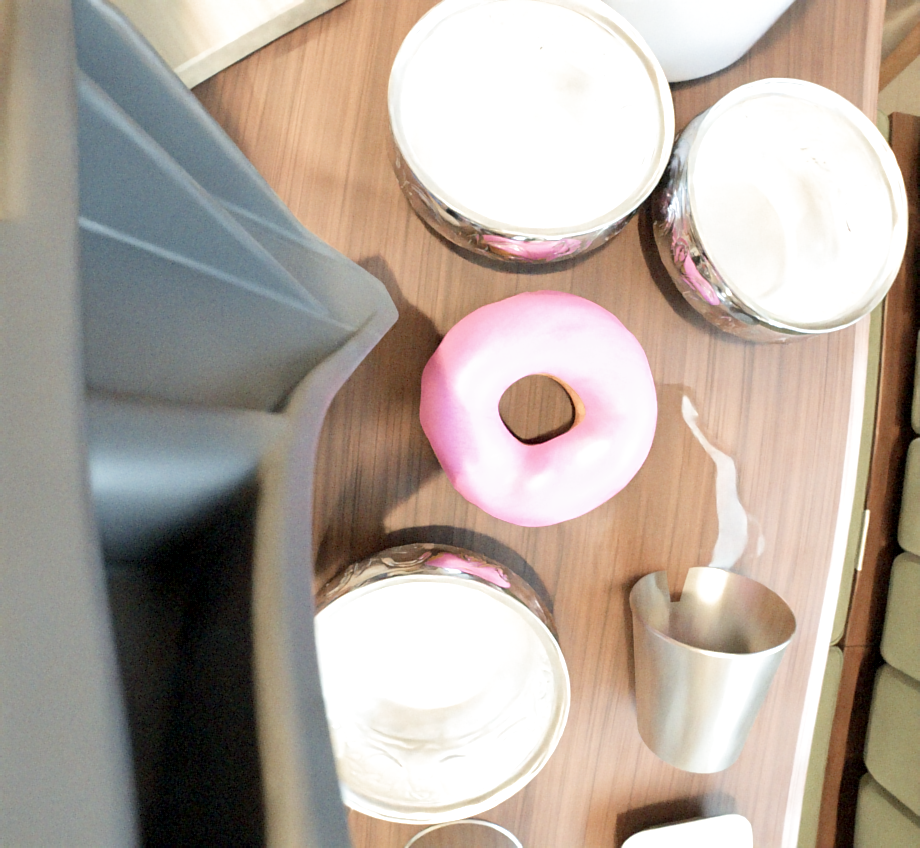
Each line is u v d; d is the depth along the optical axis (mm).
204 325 57
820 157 222
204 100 219
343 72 225
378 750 212
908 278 577
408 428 232
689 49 200
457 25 195
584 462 201
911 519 520
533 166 233
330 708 212
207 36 203
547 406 238
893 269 193
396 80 172
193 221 57
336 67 224
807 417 251
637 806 248
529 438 237
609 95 218
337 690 218
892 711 511
